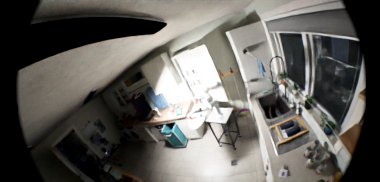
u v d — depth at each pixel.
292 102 1.088
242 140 2.009
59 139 1.472
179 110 2.438
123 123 3.431
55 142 1.292
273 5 0.718
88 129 2.709
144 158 2.695
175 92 2.851
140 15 0.529
